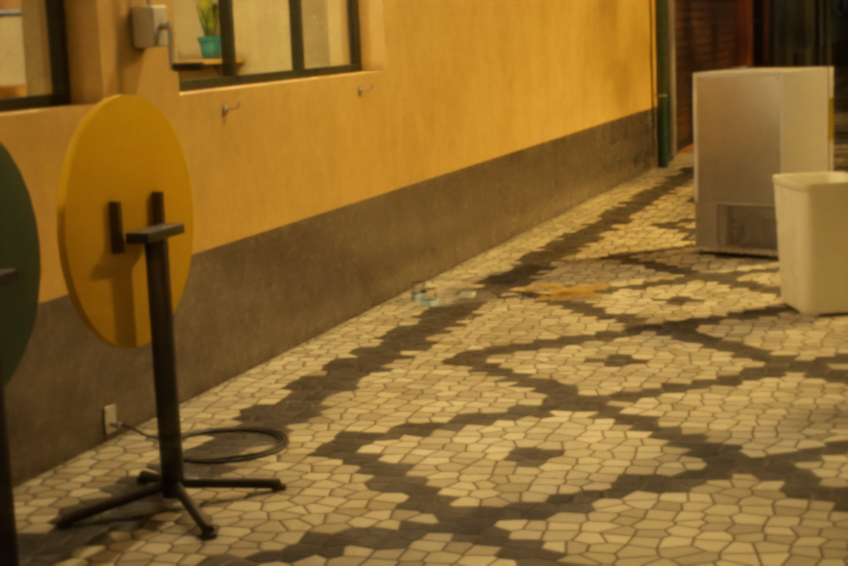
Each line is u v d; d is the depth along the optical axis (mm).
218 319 5144
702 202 7445
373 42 6548
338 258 6096
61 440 4274
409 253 6851
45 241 4189
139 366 4665
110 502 3755
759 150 7199
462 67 7514
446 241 7322
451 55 7357
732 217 7467
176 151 3939
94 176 3577
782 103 7084
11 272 3129
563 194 9351
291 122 5667
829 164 7425
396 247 6698
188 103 4932
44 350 4191
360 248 6311
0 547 3139
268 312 5504
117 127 3669
